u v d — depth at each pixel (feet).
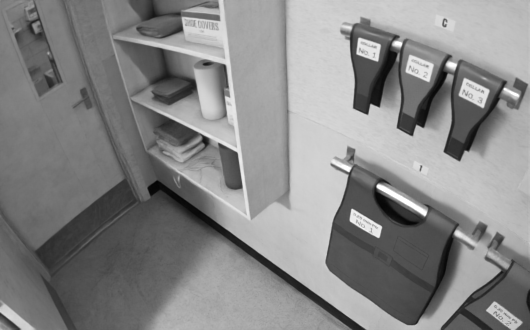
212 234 8.094
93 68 5.526
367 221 3.860
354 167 3.532
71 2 4.256
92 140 6.794
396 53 2.421
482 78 1.949
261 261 7.564
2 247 4.715
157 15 4.146
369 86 2.637
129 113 6.901
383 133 3.342
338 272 4.998
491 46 1.976
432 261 3.533
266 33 3.002
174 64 4.783
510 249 3.099
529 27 1.648
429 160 3.172
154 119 5.472
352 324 6.610
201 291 7.271
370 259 4.297
